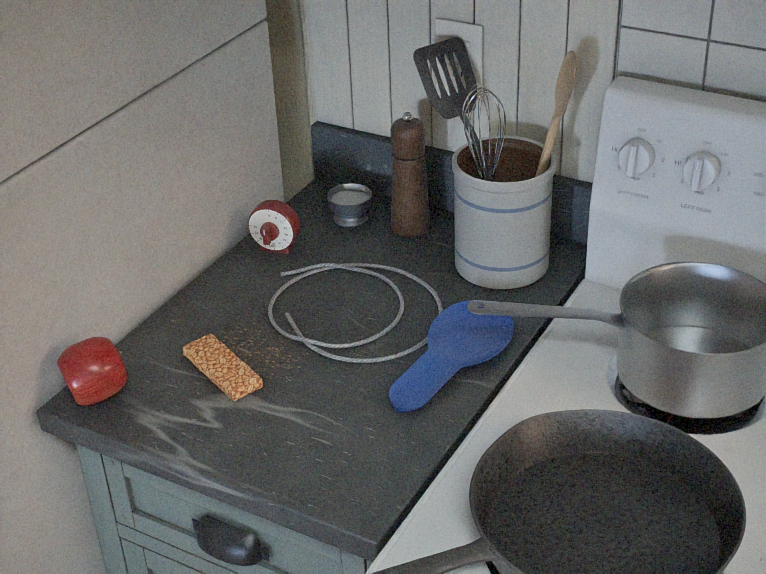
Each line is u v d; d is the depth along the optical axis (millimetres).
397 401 1383
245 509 1294
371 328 1513
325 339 1497
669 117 1433
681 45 1450
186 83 1513
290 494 1273
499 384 1421
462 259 1579
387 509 1249
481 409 1387
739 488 1170
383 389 1412
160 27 1441
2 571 1438
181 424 1373
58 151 1343
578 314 1345
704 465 1219
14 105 1264
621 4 1471
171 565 1500
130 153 1451
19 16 1239
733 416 1397
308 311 1548
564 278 1589
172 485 1406
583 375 1425
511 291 1569
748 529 1212
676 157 1447
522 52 1562
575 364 1442
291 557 1372
